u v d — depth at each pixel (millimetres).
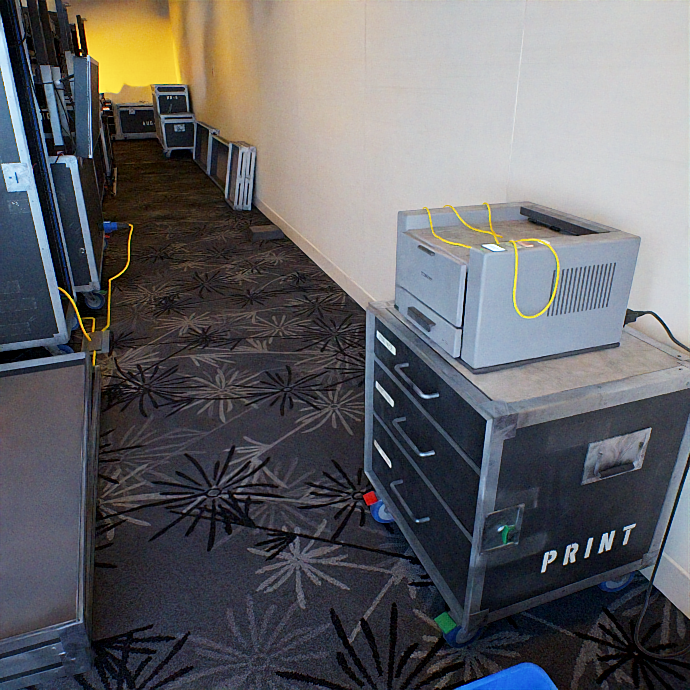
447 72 1989
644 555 1274
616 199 1368
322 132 3353
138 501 1698
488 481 993
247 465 1858
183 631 1297
